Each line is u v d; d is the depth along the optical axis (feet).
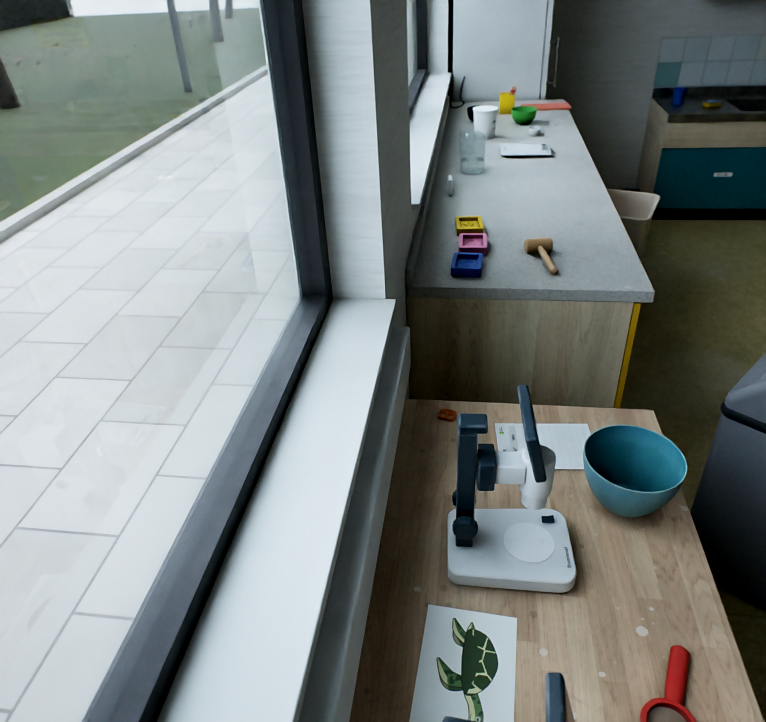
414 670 3.200
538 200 7.608
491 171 8.629
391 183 4.721
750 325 10.220
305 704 2.405
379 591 3.599
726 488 5.707
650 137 13.973
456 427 4.767
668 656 3.194
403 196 5.529
